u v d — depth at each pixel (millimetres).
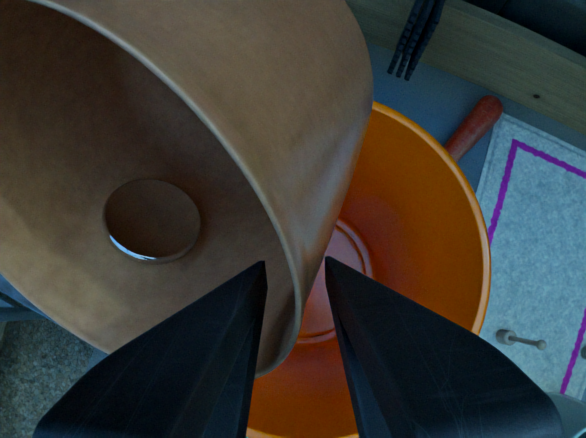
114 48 172
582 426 386
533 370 547
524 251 576
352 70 119
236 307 90
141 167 190
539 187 592
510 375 57
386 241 506
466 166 601
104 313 150
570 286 566
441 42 564
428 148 322
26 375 1364
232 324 85
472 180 597
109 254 160
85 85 164
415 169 359
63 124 159
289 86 85
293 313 110
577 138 607
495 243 579
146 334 78
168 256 163
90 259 158
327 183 96
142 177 188
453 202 332
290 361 480
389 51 633
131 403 57
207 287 162
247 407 97
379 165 399
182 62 65
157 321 152
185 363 68
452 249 350
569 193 590
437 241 377
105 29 59
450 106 617
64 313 144
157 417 55
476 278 309
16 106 135
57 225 155
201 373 66
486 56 549
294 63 90
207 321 84
